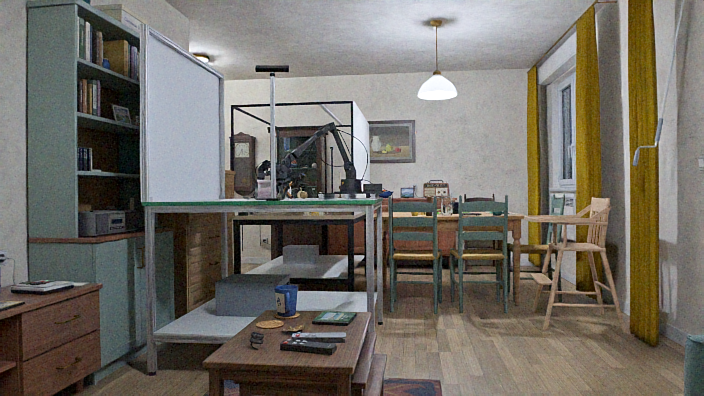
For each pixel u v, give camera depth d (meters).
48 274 2.409
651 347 2.855
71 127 2.391
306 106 6.490
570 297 4.257
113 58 2.899
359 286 4.898
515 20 4.388
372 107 6.377
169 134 2.811
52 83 2.404
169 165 2.808
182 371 2.571
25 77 2.428
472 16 4.285
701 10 2.648
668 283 3.050
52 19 2.404
